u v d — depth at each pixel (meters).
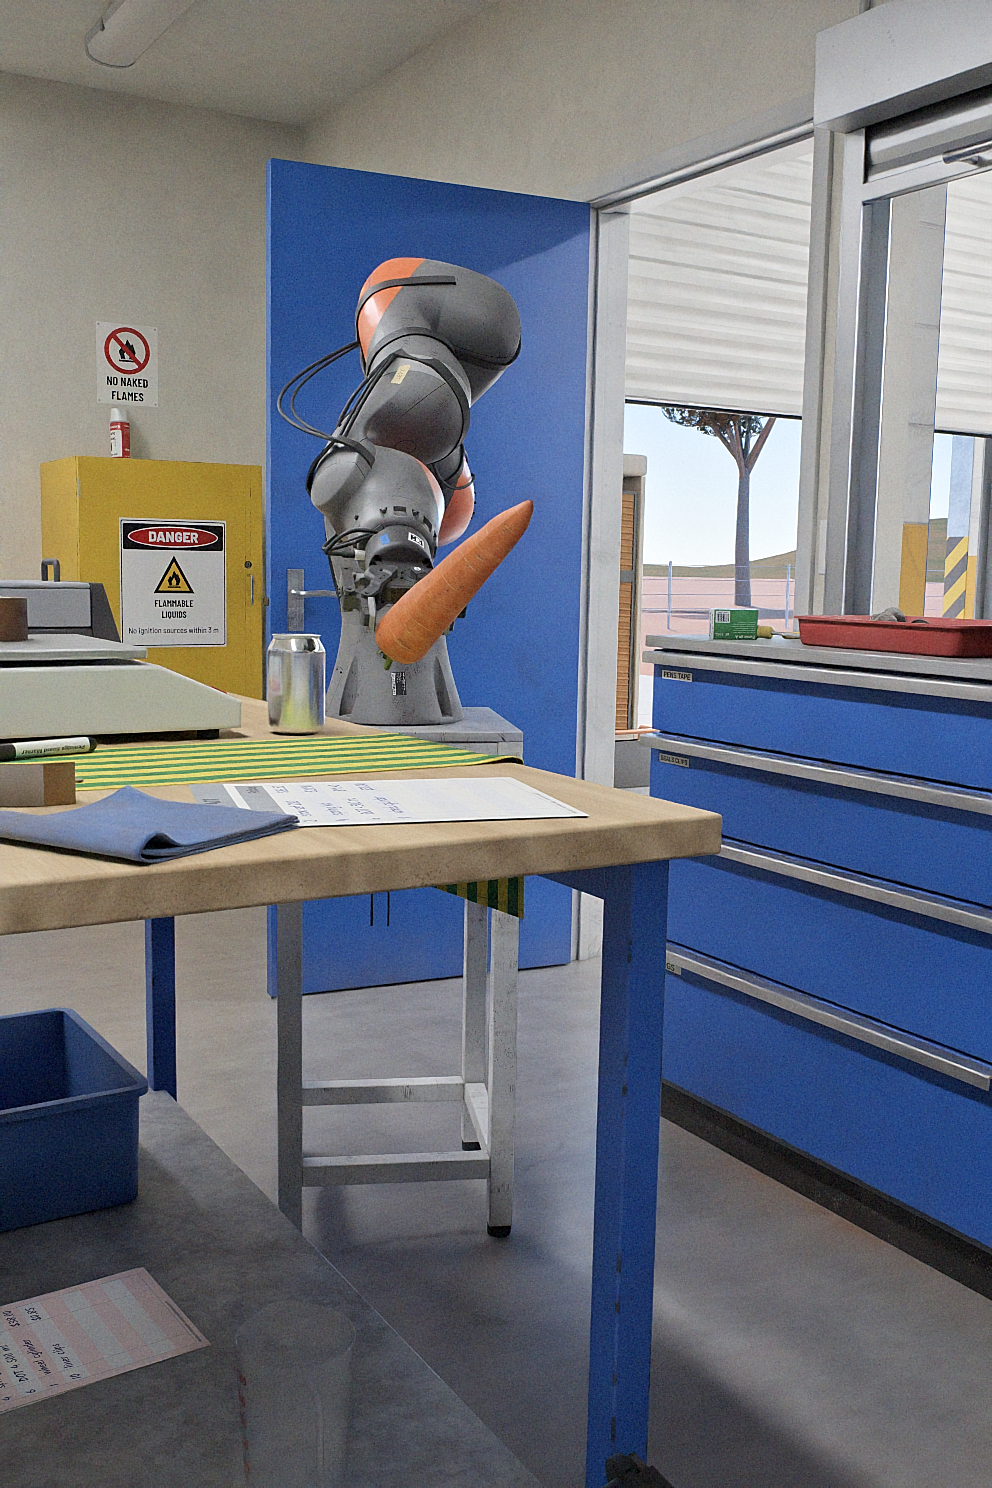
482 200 3.489
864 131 2.697
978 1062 2.056
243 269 5.102
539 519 3.665
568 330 3.632
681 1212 2.398
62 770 1.116
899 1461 1.729
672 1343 1.989
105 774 1.277
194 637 4.657
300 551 3.405
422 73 4.362
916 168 2.584
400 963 3.656
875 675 2.155
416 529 1.588
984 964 2.038
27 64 4.535
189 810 1.058
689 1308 2.085
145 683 1.496
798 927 2.372
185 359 5.033
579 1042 3.251
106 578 4.483
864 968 2.245
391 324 1.823
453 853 1.012
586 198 3.625
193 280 5.013
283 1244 1.810
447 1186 2.482
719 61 3.173
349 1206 2.397
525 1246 2.268
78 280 4.808
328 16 4.098
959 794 2.026
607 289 3.724
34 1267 1.736
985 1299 2.123
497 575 3.634
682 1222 2.361
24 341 4.742
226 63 4.503
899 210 2.767
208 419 5.103
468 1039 2.598
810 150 3.128
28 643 1.537
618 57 3.495
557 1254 2.243
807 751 2.333
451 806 1.140
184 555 4.606
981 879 2.035
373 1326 1.618
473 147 4.120
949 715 2.071
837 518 2.813
